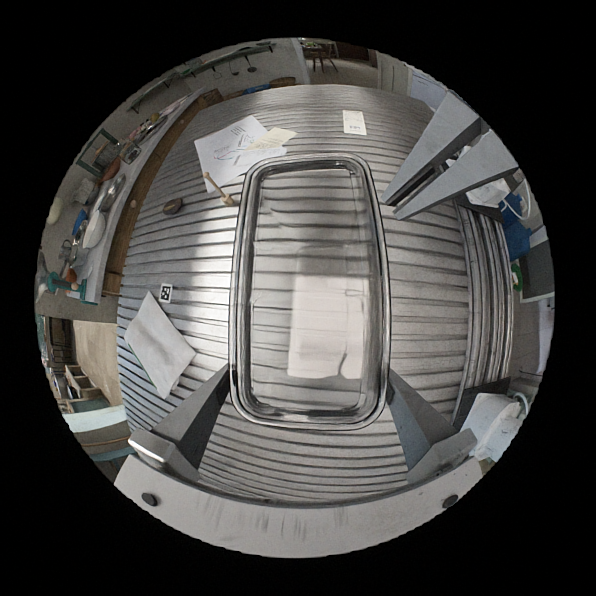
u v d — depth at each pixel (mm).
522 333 759
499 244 234
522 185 381
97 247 454
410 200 69
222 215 373
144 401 361
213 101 1194
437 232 291
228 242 366
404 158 322
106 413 841
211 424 85
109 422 756
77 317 661
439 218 293
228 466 303
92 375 1583
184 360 338
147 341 356
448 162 258
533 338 681
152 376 339
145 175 591
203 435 74
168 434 56
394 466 246
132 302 401
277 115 405
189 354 340
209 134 446
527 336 726
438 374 261
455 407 237
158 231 426
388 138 333
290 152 375
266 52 612
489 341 232
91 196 527
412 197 67
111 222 451
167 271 384
